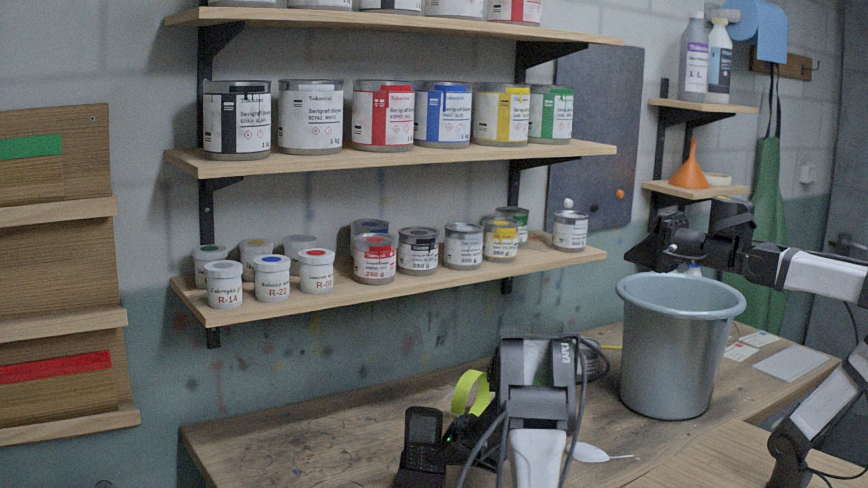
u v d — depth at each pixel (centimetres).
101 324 112.5
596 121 178.6
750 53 216.1
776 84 221.2
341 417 142.2
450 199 159.7
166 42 116.5
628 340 145.9
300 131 114.9
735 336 192.2
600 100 177.7
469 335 172.5
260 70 127.9
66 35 105.8
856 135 255.2
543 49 154.4
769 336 191.7
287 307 114.7
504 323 178.3
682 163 205.7
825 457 117.8
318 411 144.1
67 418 115.1
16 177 101.6
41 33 103.1
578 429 72.9
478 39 154.0
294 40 130.2
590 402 152.4
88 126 110.6
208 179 123.8
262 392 143.6
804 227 265.9
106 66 111.4
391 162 119.7
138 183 119.7
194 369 133.7
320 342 149.0
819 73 249.4
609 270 197.1
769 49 191.8
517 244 156.0
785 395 154.0
